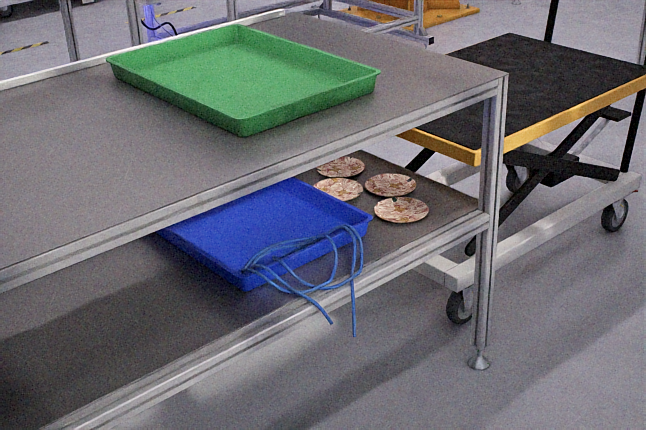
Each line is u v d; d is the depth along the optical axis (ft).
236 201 7.531
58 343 5.821
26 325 6.018
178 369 5.599
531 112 8.061
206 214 7.341
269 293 6.263
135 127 6.008
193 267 6.614
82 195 5.113
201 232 7.071
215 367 5.693
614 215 9.975
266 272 6.314
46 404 5.279
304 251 6.457
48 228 4.772
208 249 6.827
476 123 7.878
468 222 7.105
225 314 6.050
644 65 9.424
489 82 6.594
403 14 16.014
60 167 5.470
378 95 6.386
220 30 7.469
